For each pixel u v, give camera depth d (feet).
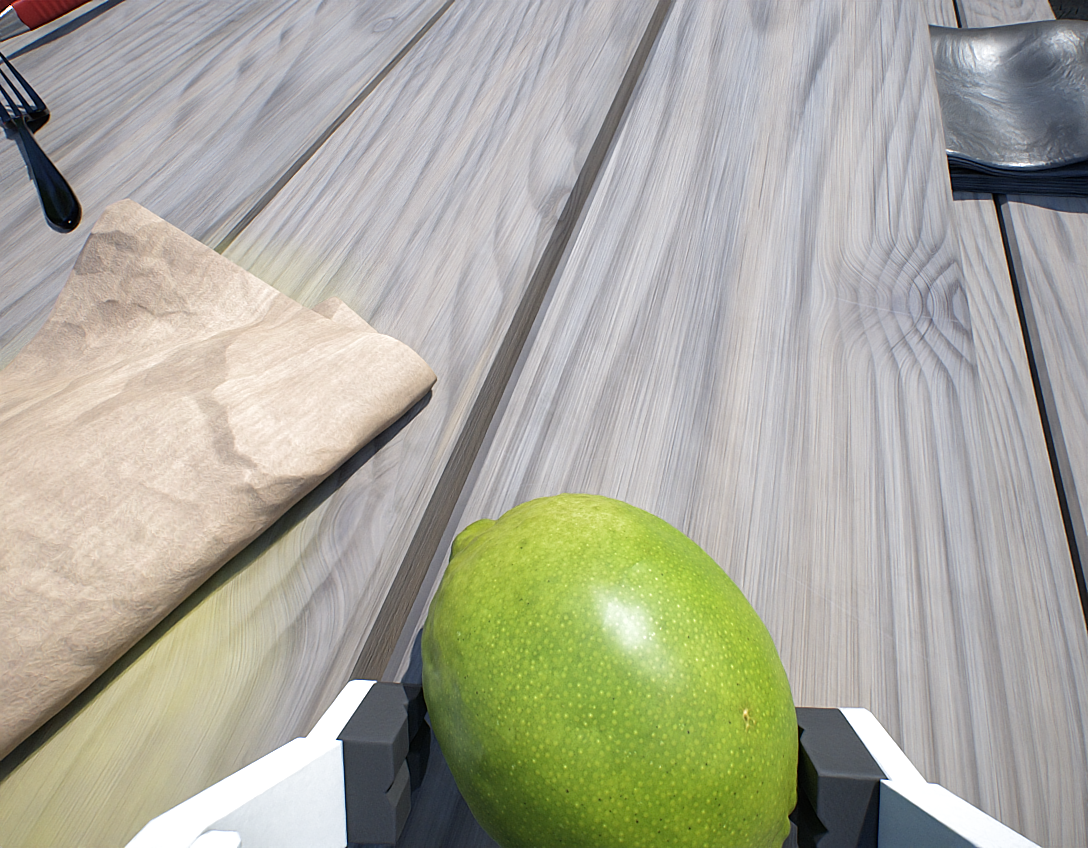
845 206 0.626
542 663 0.221
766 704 0.229
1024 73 2.242
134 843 0.202
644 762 0.203
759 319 0.543
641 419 0.491
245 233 0.725
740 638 0.240
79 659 0.374
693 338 0.538
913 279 0.551
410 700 0.292
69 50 1.190
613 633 0.222
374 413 0.472
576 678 0.215
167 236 0.613
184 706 0.394
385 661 0.466
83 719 0.397
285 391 0.467
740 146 0.715
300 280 0.656
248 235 0.722
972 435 0.448
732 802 0.205
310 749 0.254
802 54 0.835
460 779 0.240
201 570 0.413
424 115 0.856
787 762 0.228
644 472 0.461
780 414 0.479
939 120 0.715
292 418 0.450
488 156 0.767
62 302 0.614
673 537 0.283
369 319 0.604
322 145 0.837
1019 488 1.406
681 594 0.242
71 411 0.444
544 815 0.210
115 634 0.385
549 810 0.208
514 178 0.729
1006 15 2.799
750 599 0.394
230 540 0.419
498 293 0.605
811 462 0.449
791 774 0.237
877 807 0.235
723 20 0.931
